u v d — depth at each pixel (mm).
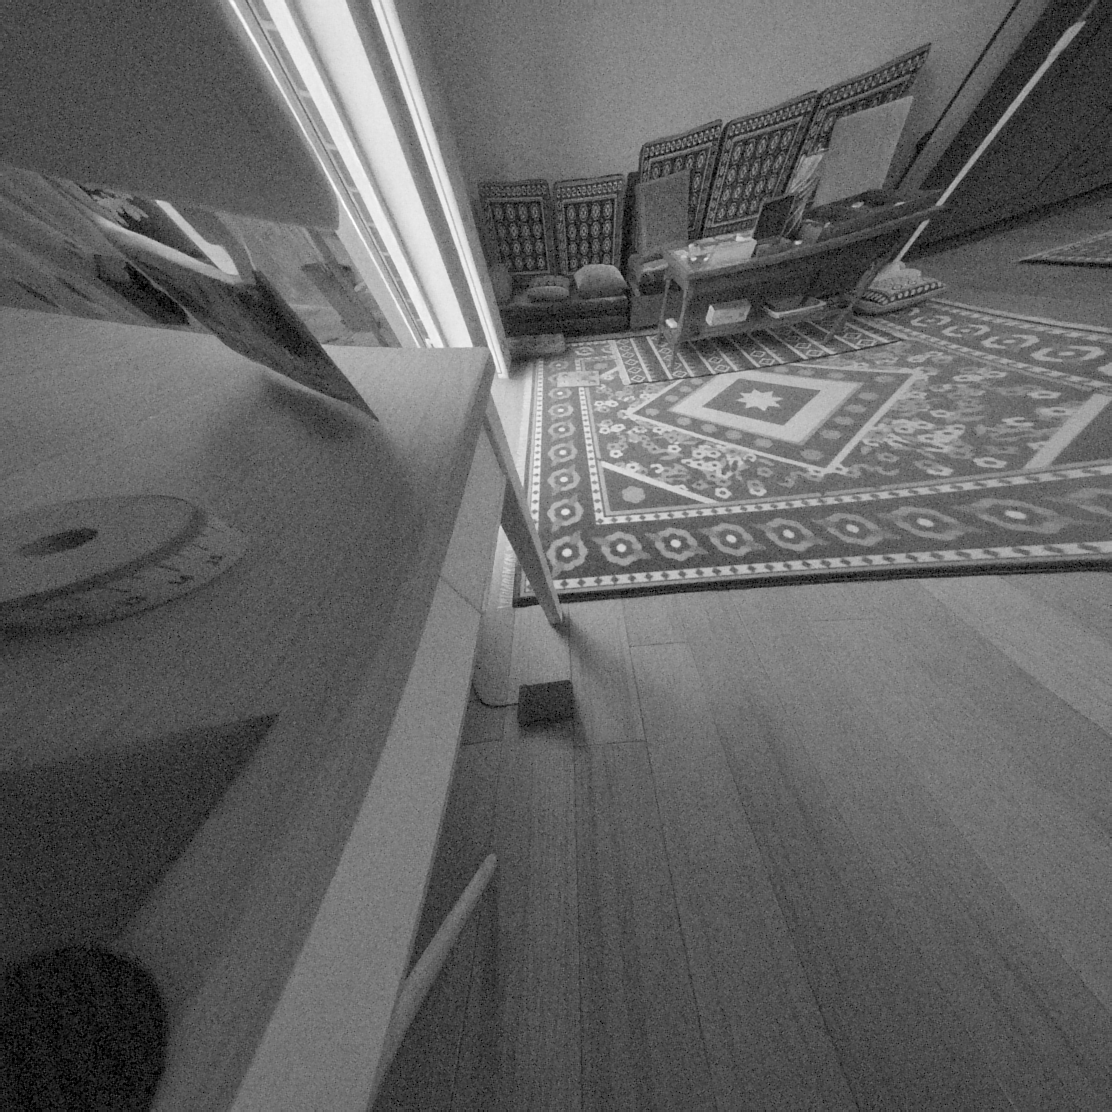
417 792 136
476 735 692
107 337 246
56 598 100
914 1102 484
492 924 544
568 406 1648
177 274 165
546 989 511
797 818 600
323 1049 104
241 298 147
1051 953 548
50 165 151
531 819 605
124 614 110
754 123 2042
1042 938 554
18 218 169
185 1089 63
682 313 1628
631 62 1973
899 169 2434
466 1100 483
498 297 2120
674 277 1735
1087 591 869
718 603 868
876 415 1396
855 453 1247
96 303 386
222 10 136
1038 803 633
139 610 111
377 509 139
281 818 75
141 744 86
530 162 2149
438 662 156
